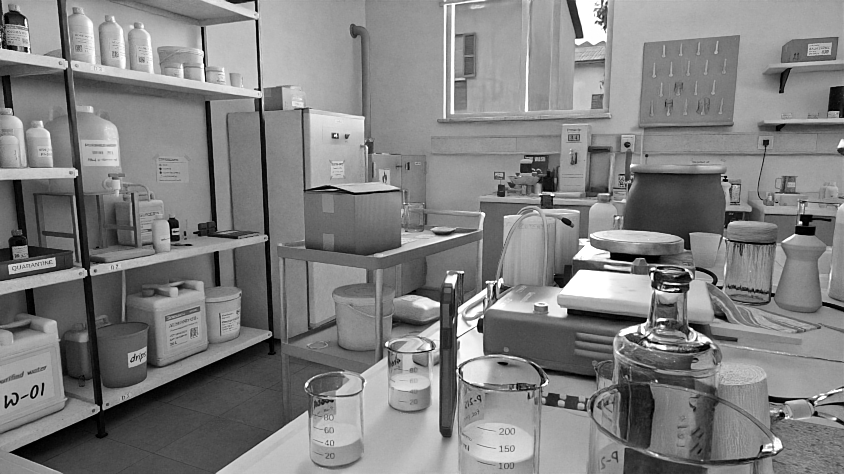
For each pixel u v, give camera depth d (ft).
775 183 11.038
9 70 7.015
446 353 1.636
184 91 9.678
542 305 2.198
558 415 1.858
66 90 6.660
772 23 11.433
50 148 6.656
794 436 1.696
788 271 3.152
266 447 1.627
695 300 2.036
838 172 11.298
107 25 7.286
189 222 10.216
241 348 9.661
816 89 11.268
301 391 8.803
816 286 3.087
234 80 9.395
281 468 1.535
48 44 7.748
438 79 14.727
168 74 8.241
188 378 9.304
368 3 15.302
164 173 9.641
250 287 11.181
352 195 5.528
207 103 10.268
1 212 7.337
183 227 10.097
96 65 6.946
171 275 9.919
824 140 11.205
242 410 8.133
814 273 3.086
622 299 2.047
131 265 7.576
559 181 13.730
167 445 7.137
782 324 2.851
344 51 14.552
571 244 3.488
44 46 7.702
